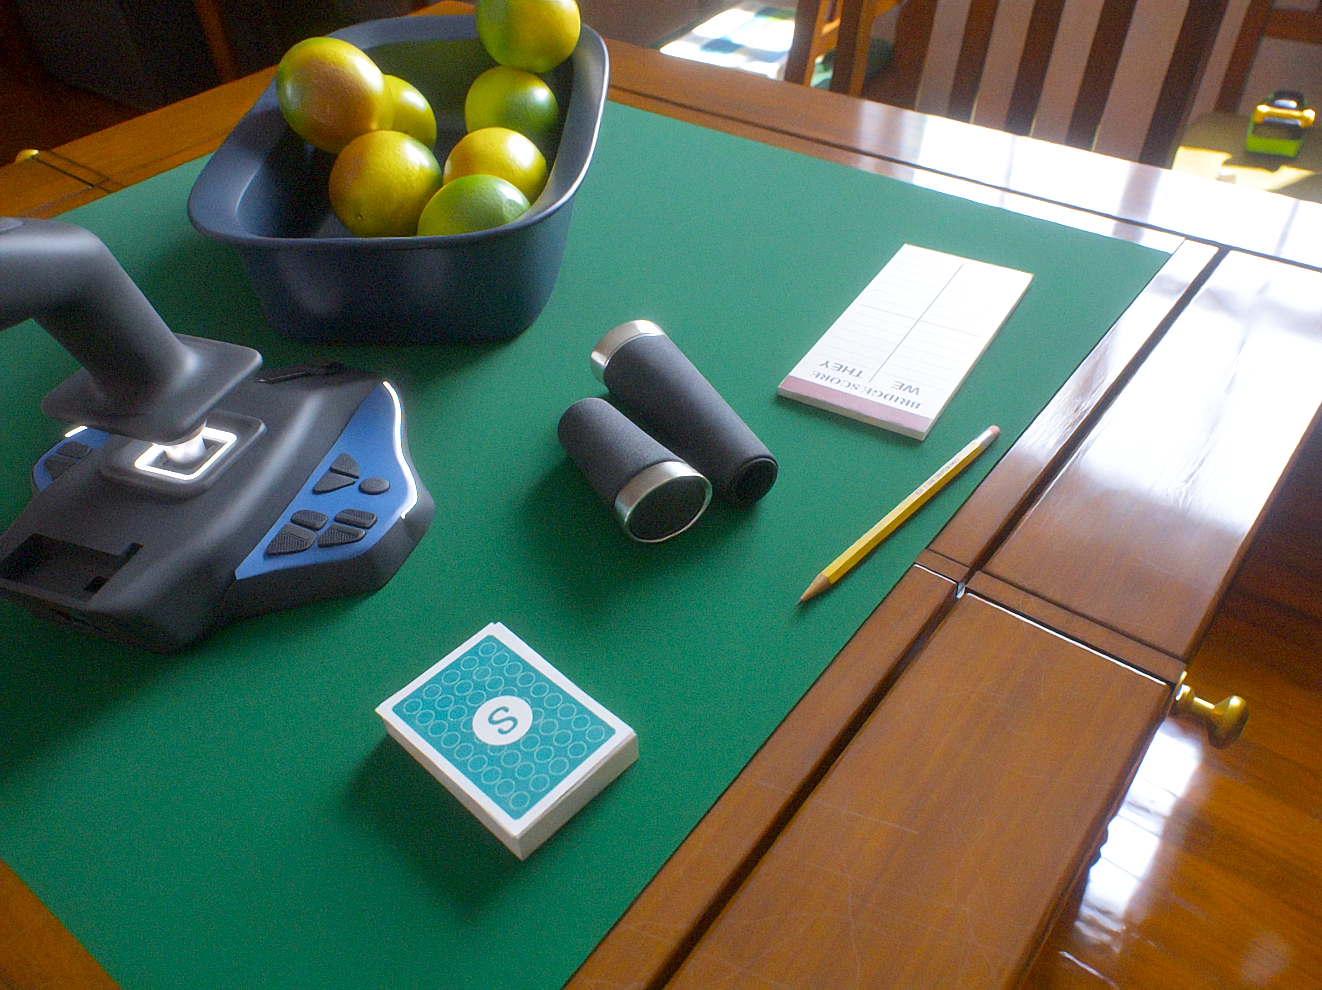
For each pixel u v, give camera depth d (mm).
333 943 398
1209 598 506
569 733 442
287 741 465
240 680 492
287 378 604
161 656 505
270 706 480
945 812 427
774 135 910
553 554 544
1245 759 1318
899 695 470
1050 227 774
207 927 405
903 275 722
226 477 521
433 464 602
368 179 727
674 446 585
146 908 411
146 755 463
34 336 717
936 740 452
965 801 431
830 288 724
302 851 426
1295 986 1118
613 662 491
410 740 442
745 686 477
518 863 418
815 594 513
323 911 407
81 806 446
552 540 552
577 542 550
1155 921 1173
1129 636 491
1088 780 436
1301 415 603
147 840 433
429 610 519
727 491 551
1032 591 514
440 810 437
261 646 507
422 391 654
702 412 571
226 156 716
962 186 826
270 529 525
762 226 793
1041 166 845
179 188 876
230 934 402
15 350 705
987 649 488
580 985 382
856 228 785
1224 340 660
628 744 440
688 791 439
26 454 623
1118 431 599
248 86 1037
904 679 477
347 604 524
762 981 381
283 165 760
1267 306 686
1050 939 1162
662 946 391
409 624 513
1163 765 1316
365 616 518
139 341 474
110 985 390
